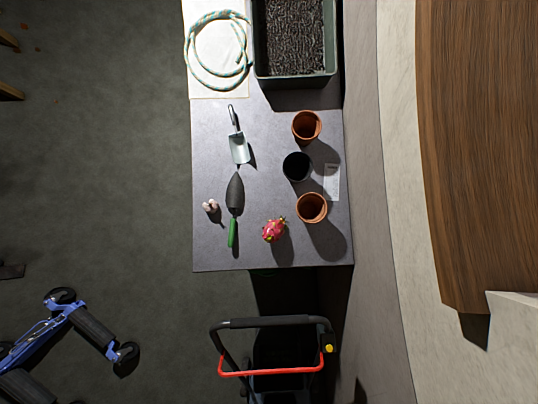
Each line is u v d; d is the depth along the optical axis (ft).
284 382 4.203
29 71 5.655
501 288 1.007
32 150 5.479
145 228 5.298
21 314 5.133
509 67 1.103
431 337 1.357
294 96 2.714
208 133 2.668
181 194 5.379
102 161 5.459
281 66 2.737
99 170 5.437
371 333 2.188
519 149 1.066
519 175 1.055
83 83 5.643
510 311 0.927
